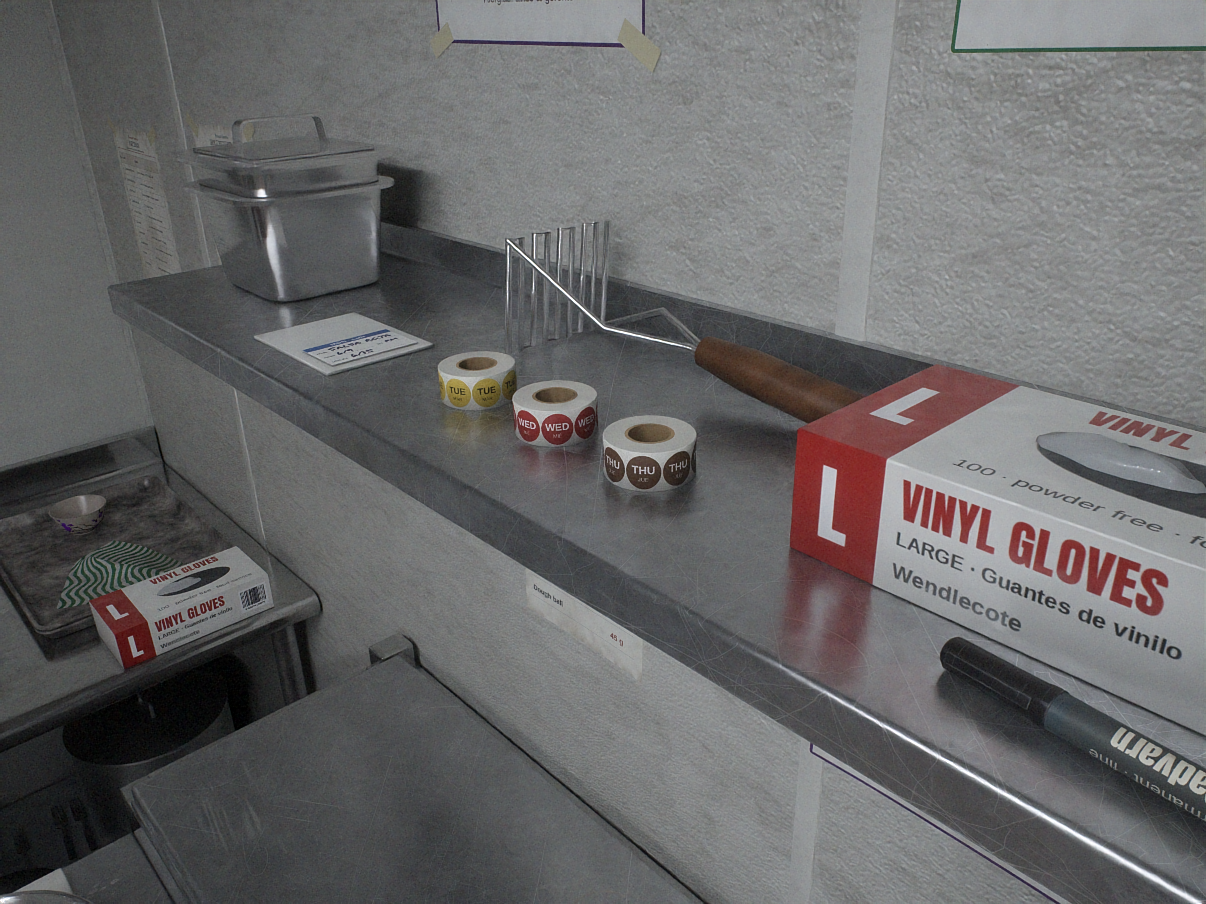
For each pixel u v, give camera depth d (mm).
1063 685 370
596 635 1006
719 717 895
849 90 601
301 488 1534
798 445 445
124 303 942
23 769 2141
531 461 567
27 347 1895
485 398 640
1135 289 511
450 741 1168
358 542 1424
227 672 2272
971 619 402
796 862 870
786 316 692
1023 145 532
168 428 2016
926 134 572
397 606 1387
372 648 1341
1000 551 382
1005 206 549
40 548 1751
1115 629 356
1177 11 458
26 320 1879
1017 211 545
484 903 954
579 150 804
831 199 635
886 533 422
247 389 753
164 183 1584
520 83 835
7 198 1797
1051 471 396
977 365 592
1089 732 330
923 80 563
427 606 1309
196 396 1804
